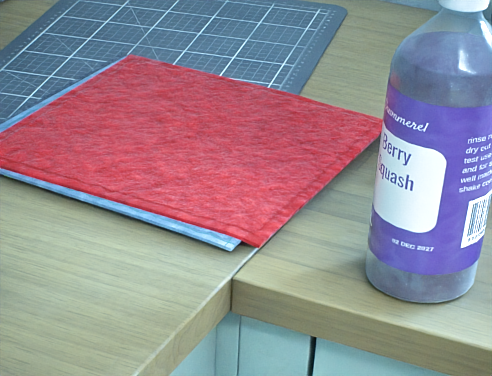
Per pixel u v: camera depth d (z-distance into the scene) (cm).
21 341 85.9
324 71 125.2
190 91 116.5
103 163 104.4
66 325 87.7
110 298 90.6
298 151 107.6
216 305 92.8
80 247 96.3
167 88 116.9
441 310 90.6
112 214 100.6
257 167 104.6
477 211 86.8
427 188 84.6
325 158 106.7
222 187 101.8
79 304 89.9
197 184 102.0
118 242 97.1
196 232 96.9
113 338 86.6
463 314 90.3
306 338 96.6
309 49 129.2
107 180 102.3
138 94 115.7
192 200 100.0
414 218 86.4
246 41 130.4
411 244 87.8
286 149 107.7
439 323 89.3
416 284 89.8
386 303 91.2
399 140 83.9
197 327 90.7
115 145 107.0
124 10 136.7
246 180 102.8
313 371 98.3
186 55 126.9
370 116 114.0
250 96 116.0
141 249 96.3
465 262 89.4
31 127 109.4
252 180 102.9
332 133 110.7
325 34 132.7
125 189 101.2
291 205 100.2
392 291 91.1
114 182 102.1
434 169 83.6
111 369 83.6
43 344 85.7
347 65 126.6
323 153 107.4
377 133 111.3
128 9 137.0
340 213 101.8
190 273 93.7
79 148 106.4
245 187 101.9
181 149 106.8
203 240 96.5
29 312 88.8
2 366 83.5
